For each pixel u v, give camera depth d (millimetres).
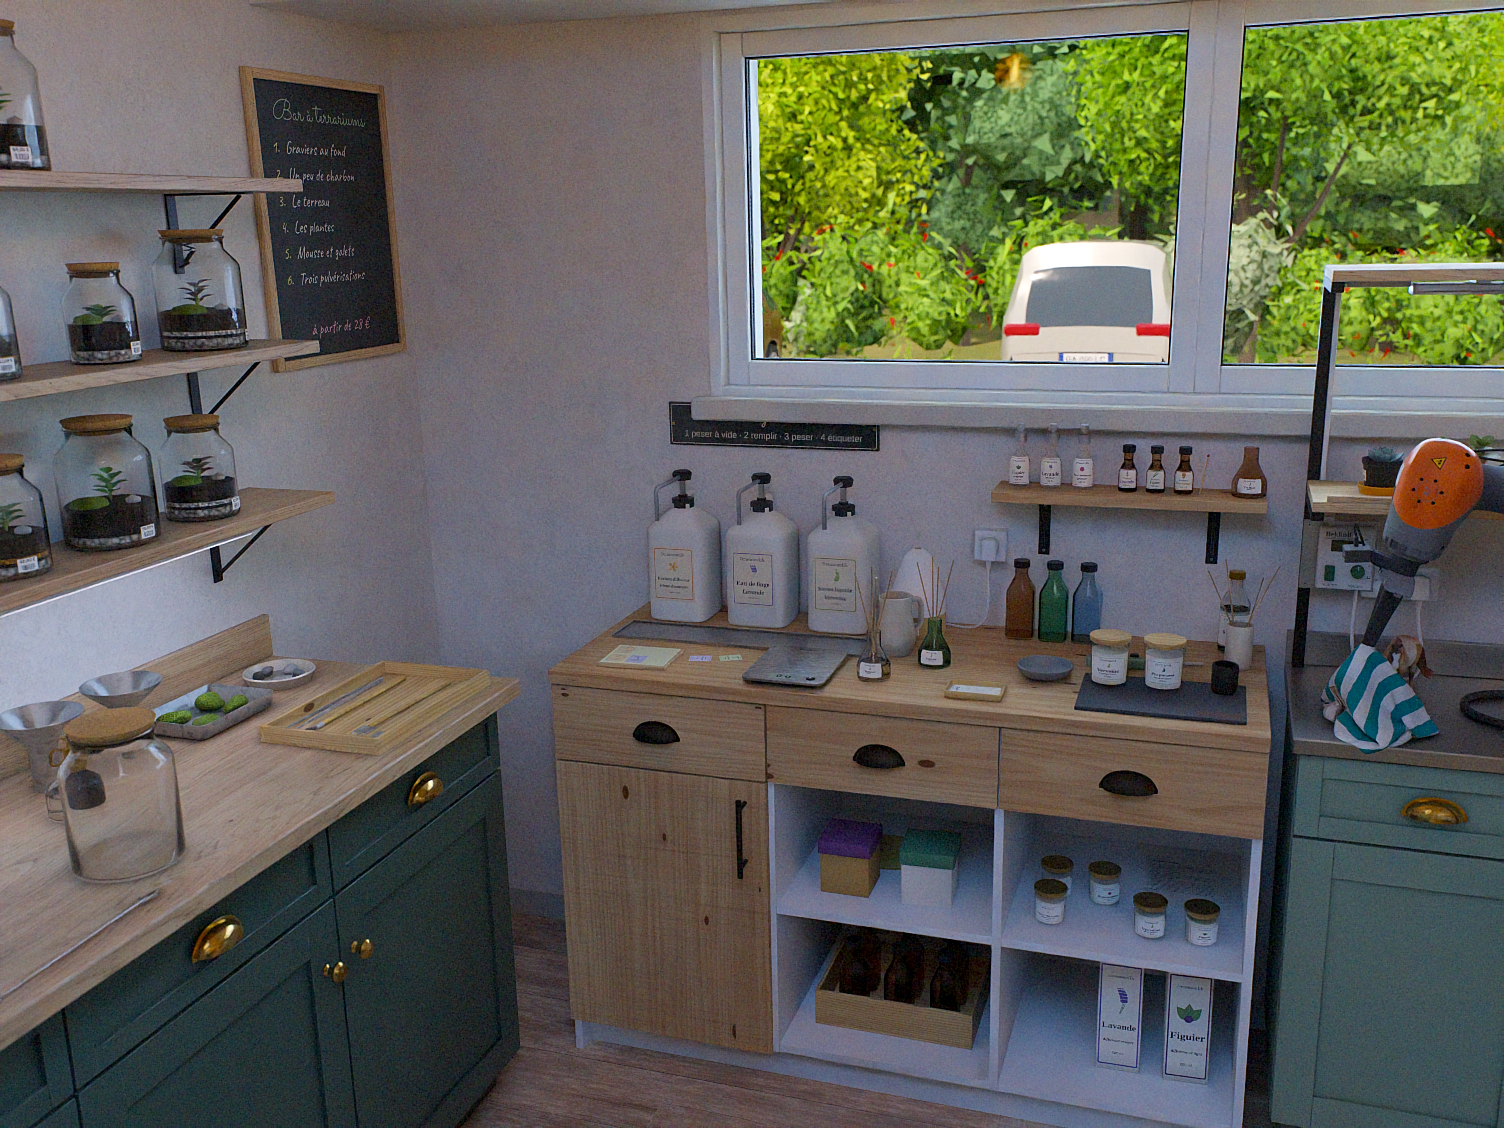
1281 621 2875
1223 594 2899
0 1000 1627
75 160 2364
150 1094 1899
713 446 3185
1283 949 2568
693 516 3111
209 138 2664
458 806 2617
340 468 3119
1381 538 2773
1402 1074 2554
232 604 2804
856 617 3004
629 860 2895
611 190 3111
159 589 2609
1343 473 2766
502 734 3571
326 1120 2285
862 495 3099
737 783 2766
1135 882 2902
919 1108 2855
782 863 2855
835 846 2848
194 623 2703
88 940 1764
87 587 2209
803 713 2681
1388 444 2726
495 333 3292
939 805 3217
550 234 3184
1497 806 2384
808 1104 2875
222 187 2404
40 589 2086
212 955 1957
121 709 1975
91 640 2460
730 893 2835
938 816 3225
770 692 2683
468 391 3355
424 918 2542
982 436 2979
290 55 2875
